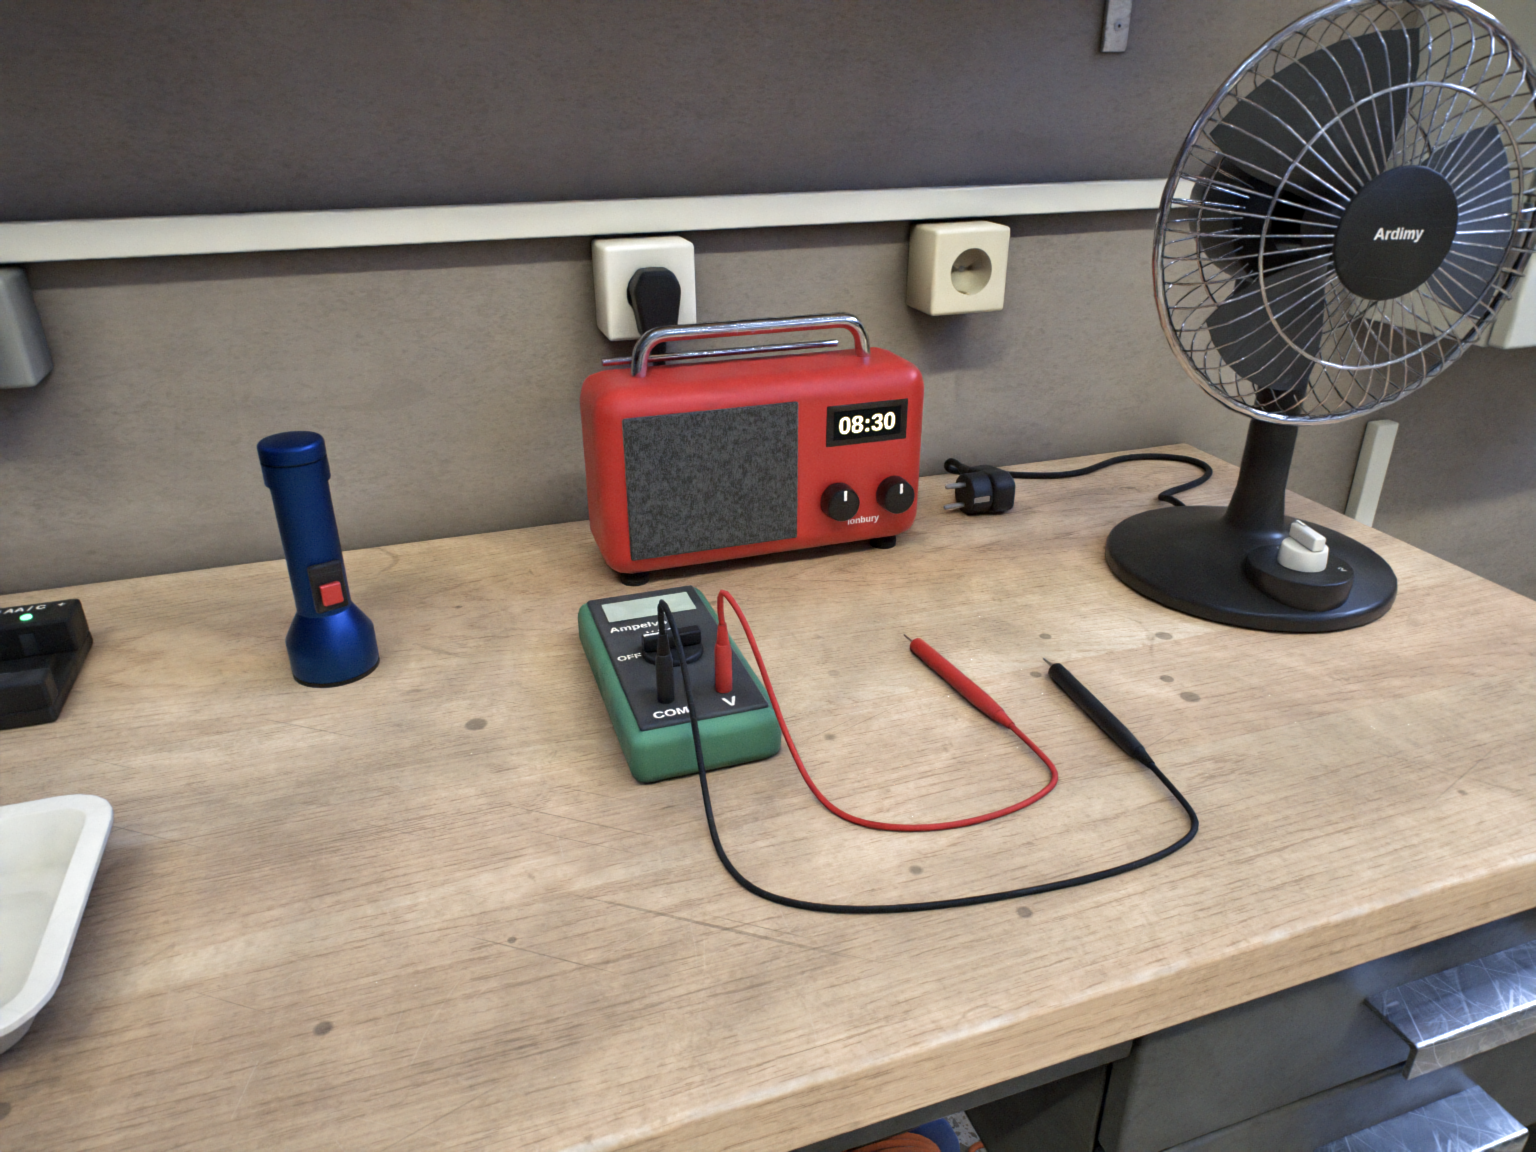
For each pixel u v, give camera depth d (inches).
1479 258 27.39
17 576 31.47
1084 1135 22.44
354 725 25.01
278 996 17.69
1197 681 26.78
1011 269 38.31
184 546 32.71
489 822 21.78
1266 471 30.61
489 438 34.49
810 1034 16.98
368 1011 17.40
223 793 22.66
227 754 23.95
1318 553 29.00
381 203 30.64
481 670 27.30
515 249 32.38
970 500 36.27
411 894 19.88
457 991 17.78
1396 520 50.66
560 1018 17.27
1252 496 31.06
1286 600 29.01
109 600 30.93
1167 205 25.87
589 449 30.52
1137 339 41.40
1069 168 37.44
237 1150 15.16
